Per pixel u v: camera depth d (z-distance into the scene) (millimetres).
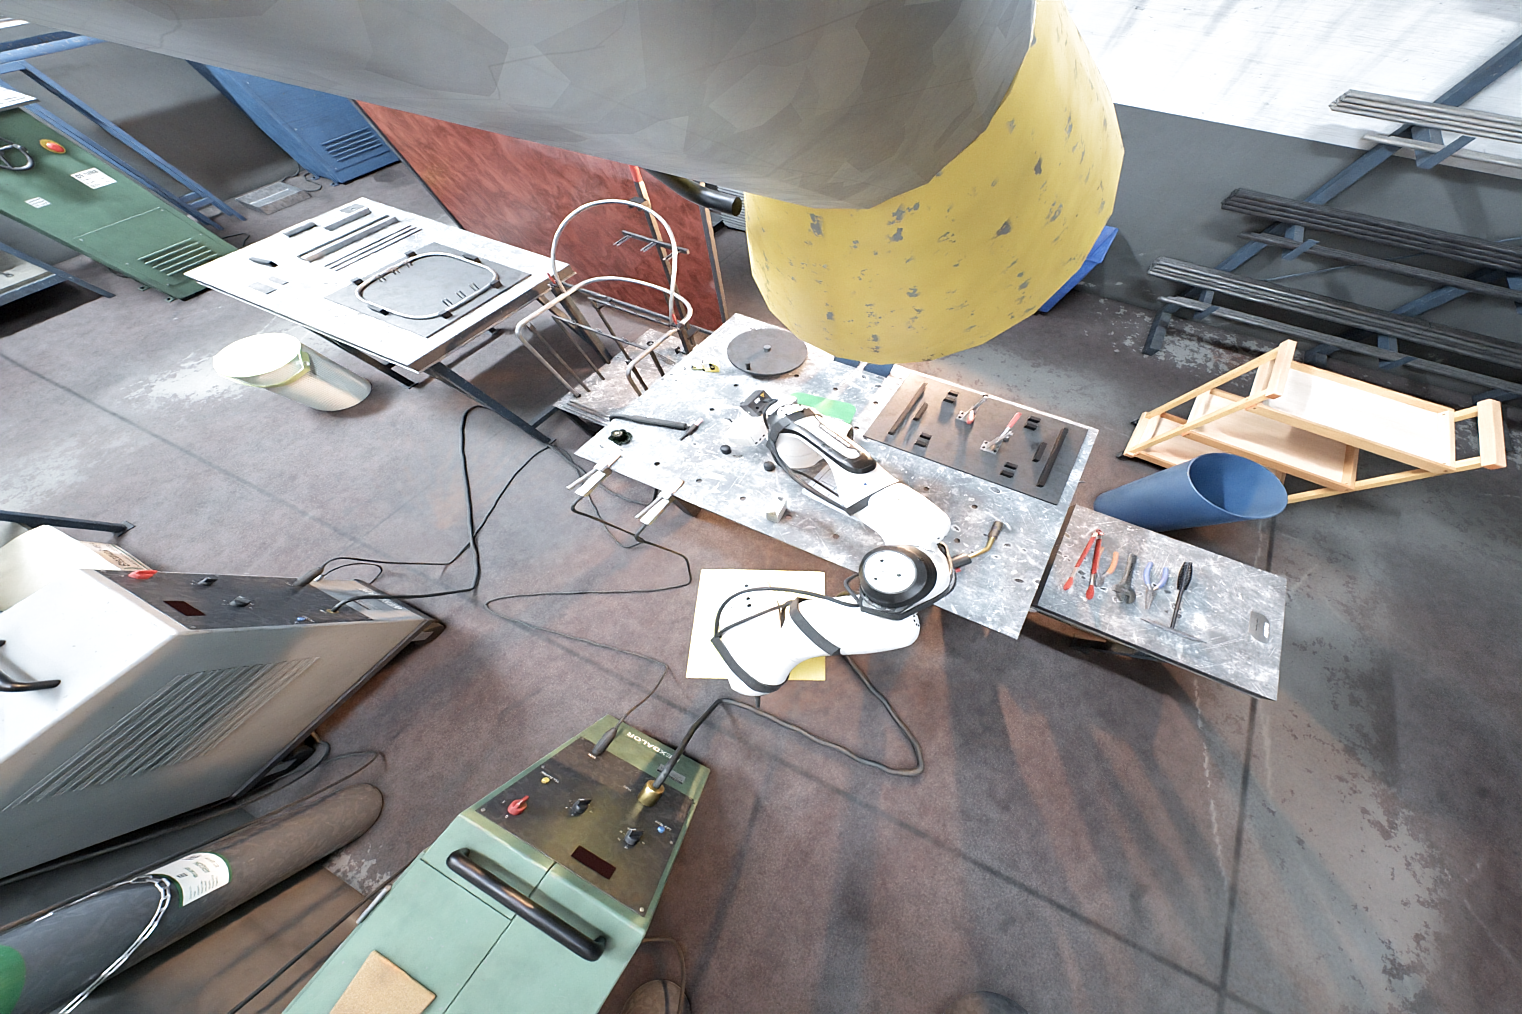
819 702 1481
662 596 1650
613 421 1081
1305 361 2391
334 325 1292
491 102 58
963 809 1342
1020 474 1025
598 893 686
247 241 2698
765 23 57
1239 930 1219
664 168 104
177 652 871
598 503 1842
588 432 1931
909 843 1296
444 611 1600
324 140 2842
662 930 1187
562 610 1614
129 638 841
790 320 374
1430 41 1394
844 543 932
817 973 1154
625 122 68
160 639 842
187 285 2375
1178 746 1443
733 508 967
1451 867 1302
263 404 2061
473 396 1521
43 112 2083
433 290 1373
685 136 78
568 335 1454
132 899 826
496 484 1876
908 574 500
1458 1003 1157
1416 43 1407
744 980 1144
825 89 78
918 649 1577
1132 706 1501
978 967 1168
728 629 668
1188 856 1298
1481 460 1295
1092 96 204
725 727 1436
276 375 1759
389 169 3180
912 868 1267
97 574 920
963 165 169
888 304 273
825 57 70
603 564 1707
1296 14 1450
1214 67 1628
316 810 1165
